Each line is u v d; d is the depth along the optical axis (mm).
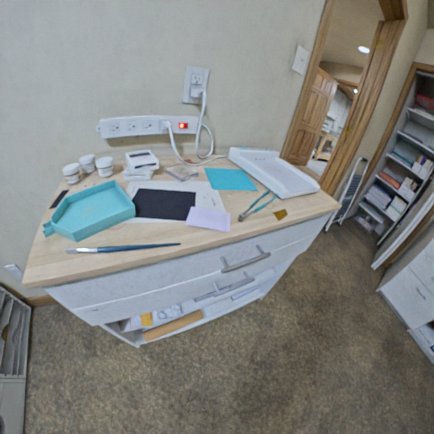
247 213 323
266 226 324
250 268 463
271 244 420
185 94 405
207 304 624
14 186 279
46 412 246
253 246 377
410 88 760
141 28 223
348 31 953
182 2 205
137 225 263
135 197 317
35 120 231
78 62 209
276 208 381
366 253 1525
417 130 1103
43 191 355
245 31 317
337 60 1851
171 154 526
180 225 283
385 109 898
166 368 600
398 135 1226
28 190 318
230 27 297
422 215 839
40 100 210
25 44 113
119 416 363
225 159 564
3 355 269
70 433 232
